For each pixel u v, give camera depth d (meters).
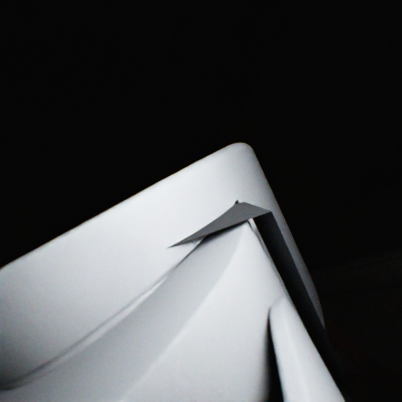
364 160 1.394
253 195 0.054
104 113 1.665
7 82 1.454
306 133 1.518
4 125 1.288
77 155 1.378
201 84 2.549
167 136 1.823
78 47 1.956
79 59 1.877
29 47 1.706
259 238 0.061
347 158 1.449
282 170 1.460
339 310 0.713
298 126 1.525
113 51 2.020
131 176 1.462
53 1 1.702
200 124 2.110
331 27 1.095
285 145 1.670
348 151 1.420
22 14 1.881
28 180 1.177
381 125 1.240
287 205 1.479
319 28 1.109
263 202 0.059
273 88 1.480
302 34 1.162
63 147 1.368
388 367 0.479
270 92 1.508
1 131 1.261
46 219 1.111
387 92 1.101
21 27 1.789
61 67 1.736
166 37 1.830
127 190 1.393
